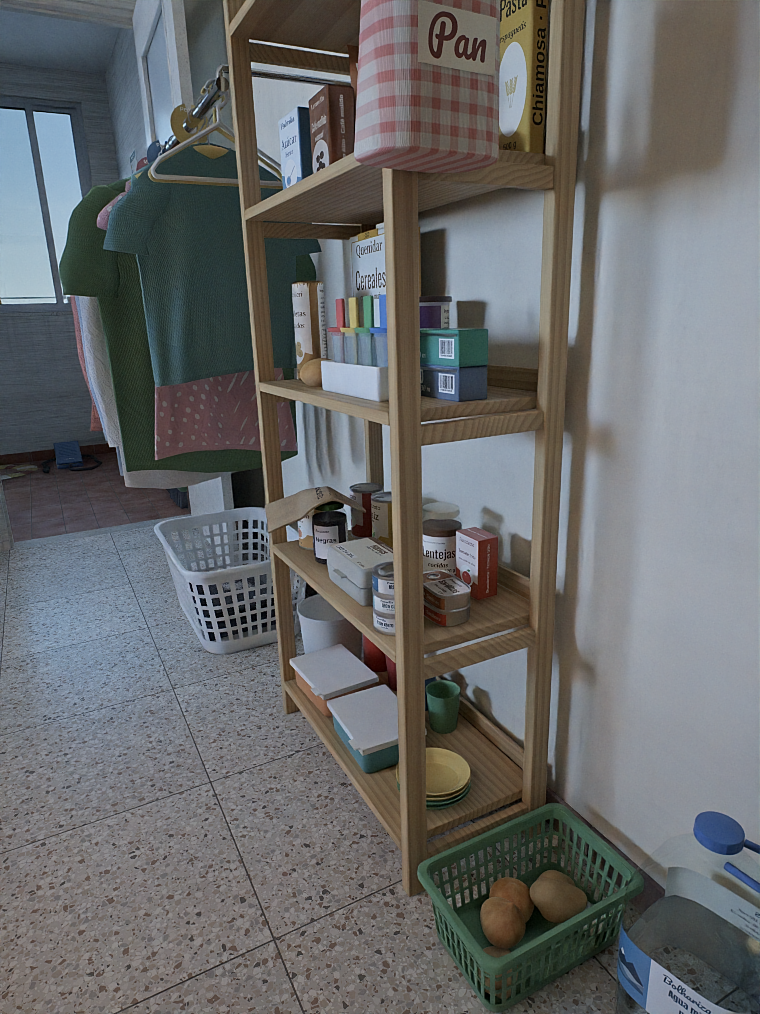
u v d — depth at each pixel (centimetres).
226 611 177.8
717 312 75.2
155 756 141.5
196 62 240.2
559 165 85.0
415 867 103.9
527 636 103.7
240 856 114.4
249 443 160.5
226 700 161.4
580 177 89.8
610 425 92.1
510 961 81.9
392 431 84.7
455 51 63.3
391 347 81.4
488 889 102.9
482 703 134.4
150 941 99.2
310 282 124.0
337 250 160.7
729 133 70.7
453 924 87.4
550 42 82.4
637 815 99.7
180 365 139.8
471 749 126.2
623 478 91.6
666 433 84.0
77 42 372.4
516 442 111.2
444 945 95.8
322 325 127.5
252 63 191.0
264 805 126.2
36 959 97.0
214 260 138.9
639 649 94.0
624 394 89.0
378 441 148.4
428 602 104.5
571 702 109.3
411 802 100.1
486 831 110.4
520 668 120.6
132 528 299.3
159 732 149.7
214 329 142.3
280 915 102.8
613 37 81.6
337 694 136.2
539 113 86.7
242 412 158.0
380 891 106.5
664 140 77.7
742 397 74.2
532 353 104.1
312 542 137.4
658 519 87.3
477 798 113.5
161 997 90.9
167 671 175.8
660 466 85.7
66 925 102.4
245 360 146.2
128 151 391.7
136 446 162.2
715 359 76.4
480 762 122.5
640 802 98.7
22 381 442.0
